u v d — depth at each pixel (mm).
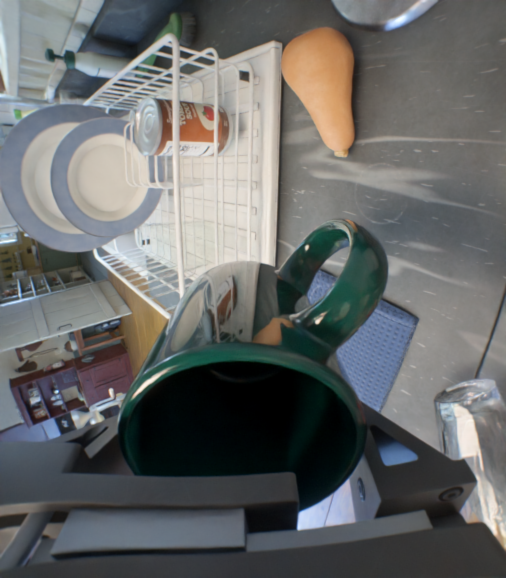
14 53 565
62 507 58
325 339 92
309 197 351
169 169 557
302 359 80
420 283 277
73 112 447
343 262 338
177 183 297
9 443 70
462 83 205
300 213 366
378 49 243
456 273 248
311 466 112
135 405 82
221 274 142
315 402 137
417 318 286
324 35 225
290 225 383
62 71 749
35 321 3460
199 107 335
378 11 223
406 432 98
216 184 331
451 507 84
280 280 142
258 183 392
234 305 103
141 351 4193
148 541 53
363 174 293
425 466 85
